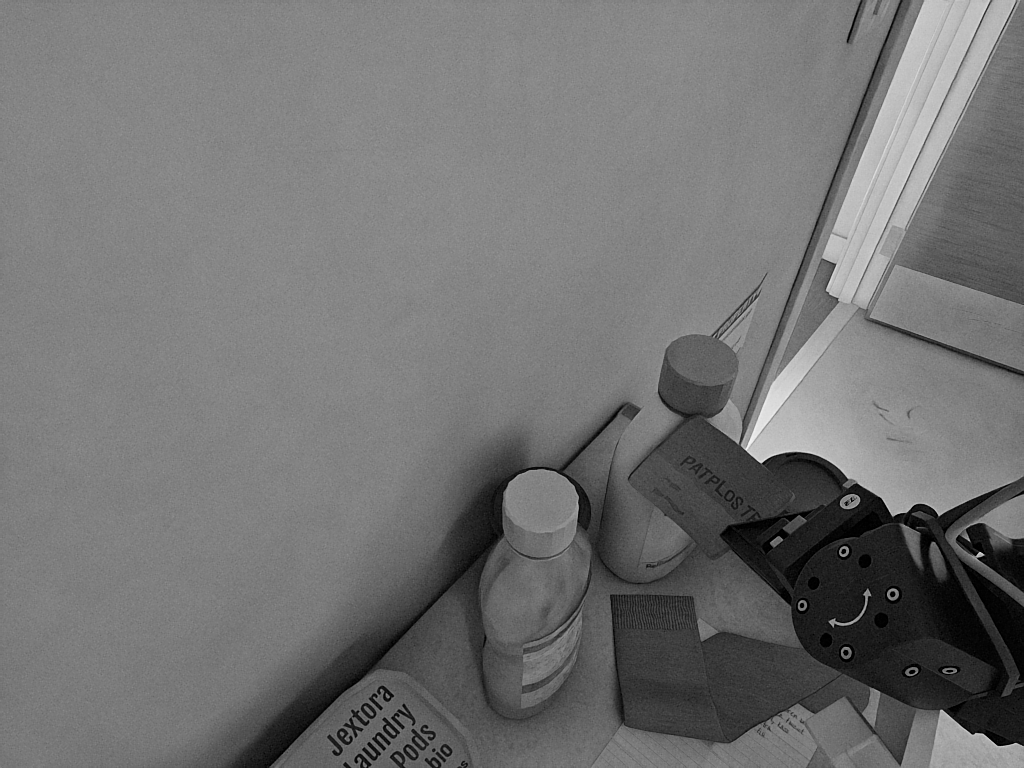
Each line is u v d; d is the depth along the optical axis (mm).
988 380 2080
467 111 386
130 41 241
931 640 294
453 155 394
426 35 339
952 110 1825
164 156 268
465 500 622
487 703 601
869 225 2123
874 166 2193
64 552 320
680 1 503
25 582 312
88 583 339
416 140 366
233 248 311
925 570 318
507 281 501
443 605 659
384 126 345
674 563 670
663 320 803
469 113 388
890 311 2183
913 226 1994
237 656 464
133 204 268
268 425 382
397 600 611
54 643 340
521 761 571
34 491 294
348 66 313
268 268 331
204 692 455
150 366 307
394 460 498
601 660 626
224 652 451
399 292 414
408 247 401
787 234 1051
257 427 376
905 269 2079
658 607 657
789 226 1038
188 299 306
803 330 2218
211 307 317
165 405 323
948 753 580
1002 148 1768
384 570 566
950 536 312
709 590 671
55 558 317
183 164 276
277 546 440
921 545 329
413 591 628
